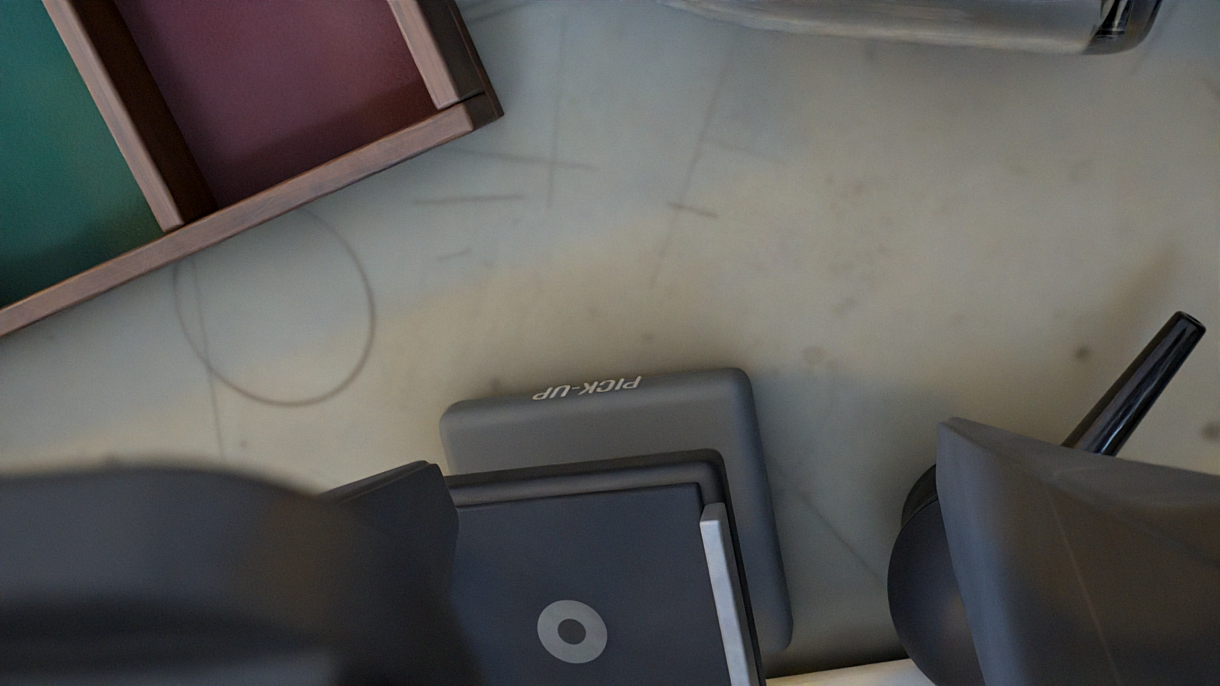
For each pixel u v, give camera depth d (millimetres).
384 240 338
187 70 325
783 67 301
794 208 312
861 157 304
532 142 320
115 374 371
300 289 349
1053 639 93
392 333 347
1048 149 294
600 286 330
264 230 345
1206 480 80
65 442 384
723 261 320
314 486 370
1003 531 106
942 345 316
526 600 289
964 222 304
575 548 282
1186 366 305
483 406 333
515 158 323
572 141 318
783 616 333
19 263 356
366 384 355
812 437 332
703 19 301
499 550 286
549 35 310
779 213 313
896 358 320
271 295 351
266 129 326
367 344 350
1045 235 301
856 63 297
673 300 327
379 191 334
